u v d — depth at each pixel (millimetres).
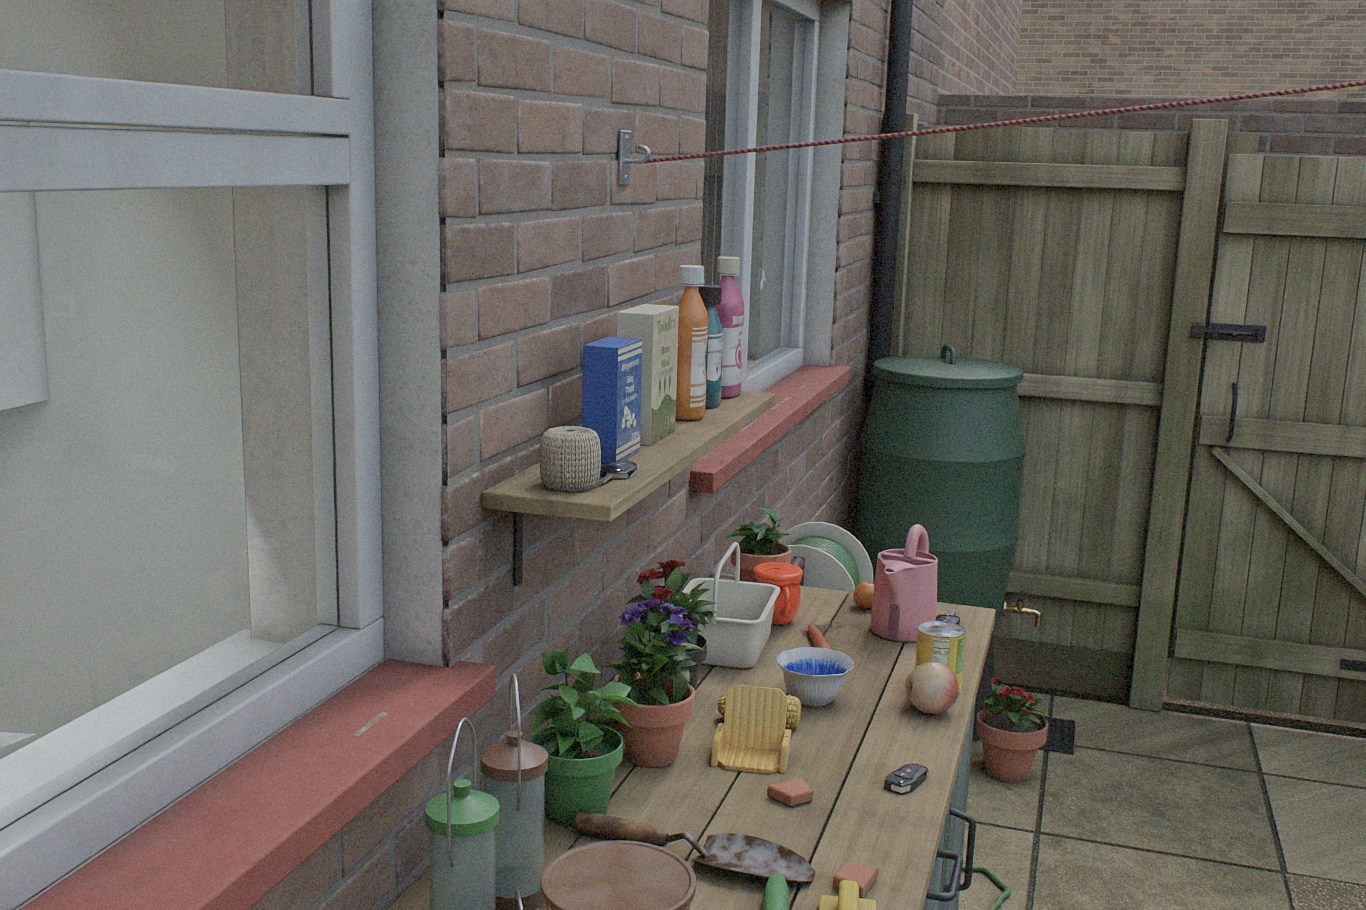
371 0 1497
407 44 1497
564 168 1839
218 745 1350
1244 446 4195
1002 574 4101
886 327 4380
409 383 1580
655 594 2042
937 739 2013
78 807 1164
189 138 1222
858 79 3879
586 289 1963
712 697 2144
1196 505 4295
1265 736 4285
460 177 1545
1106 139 4219
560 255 1855
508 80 1643
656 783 1846
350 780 1343
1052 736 4225
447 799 1336
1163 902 3298
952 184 4387
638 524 2301
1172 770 4023
